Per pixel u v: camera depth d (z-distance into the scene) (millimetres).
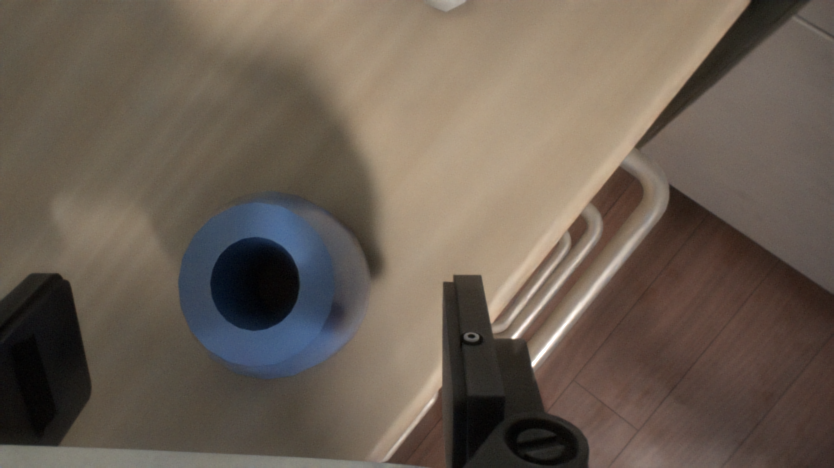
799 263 886
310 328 150
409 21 186
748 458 965
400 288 179
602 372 1017
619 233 289
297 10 193
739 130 671
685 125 747
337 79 188
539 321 1043
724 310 991
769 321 977
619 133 171
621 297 1022
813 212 721
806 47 487
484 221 176
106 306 196
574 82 175
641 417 999
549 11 178
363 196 183
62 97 206
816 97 533
